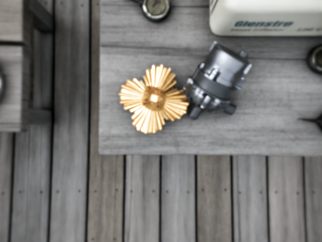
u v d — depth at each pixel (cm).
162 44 56.8
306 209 118.6
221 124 56.4
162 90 50.8
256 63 57.1
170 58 56.7
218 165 118.1
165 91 54.3
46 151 116.4
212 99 48.5
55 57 118.3
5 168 115.8
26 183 115.7
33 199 115.5
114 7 56.8
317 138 56.8
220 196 117.6
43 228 115.2
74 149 116.9
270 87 57.0
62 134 117.0
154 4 55.3
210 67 47.6
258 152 56.4
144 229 116.2
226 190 117.8
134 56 56.6
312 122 56.9
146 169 117.2
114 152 55.7
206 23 57.2
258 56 57.2
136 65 56.5
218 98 48.4
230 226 117.2
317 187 118.8
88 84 118.3
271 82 57.0
